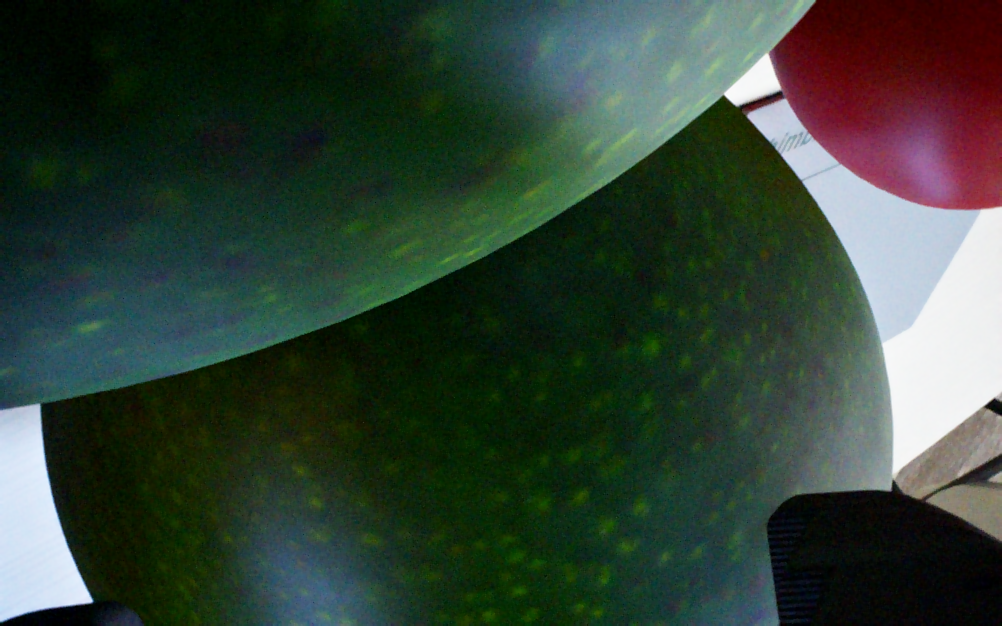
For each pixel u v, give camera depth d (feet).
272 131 0.248
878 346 0.618
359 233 0.272
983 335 1.606
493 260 0.489
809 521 0.372
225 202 0.254
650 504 0.528
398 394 0.492
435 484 0.505
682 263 0.517
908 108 0.791
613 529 0.526
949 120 0.789
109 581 0.579
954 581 0.330
